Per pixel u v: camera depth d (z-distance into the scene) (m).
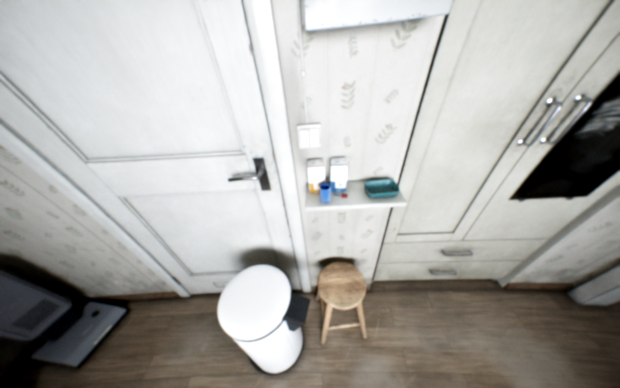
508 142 0.757
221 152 0.759
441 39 0.556
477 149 0.774
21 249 1.125
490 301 1.351
